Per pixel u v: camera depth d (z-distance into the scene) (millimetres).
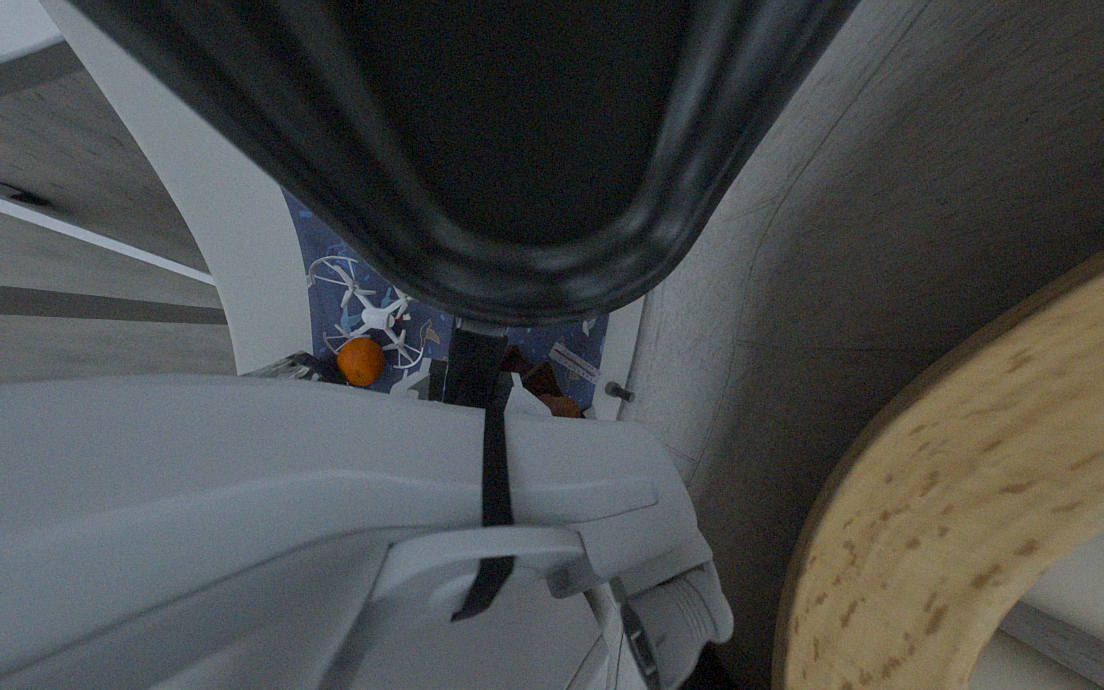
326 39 70
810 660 141
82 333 701
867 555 124
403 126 79
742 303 315
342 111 72
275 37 66
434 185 91
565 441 100
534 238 127
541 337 404
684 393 412
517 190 106
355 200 72
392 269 83
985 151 228
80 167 662
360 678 362
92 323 700
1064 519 107
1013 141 224
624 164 109
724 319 344
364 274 248
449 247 109
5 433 50
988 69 240
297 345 231
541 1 77
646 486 94
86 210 670
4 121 644
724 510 307
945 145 237
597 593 506
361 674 364
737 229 322
